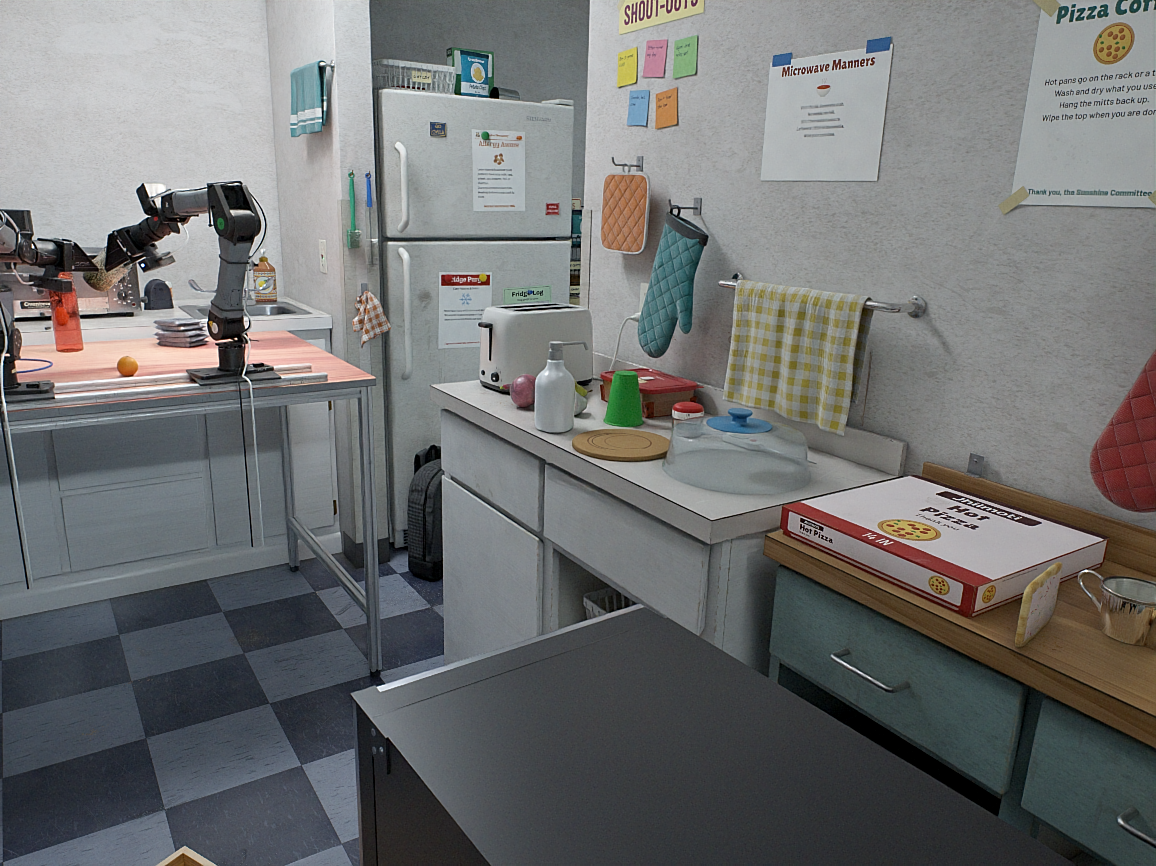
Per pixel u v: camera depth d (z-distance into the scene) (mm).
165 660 2531
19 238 1920
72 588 2830
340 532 3309
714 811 712
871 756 788
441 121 2969
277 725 2241
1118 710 869
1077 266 1214
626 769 761
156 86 3154
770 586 1384
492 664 931
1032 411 1294
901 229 1445
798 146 1606
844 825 700
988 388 1349
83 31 2997
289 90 3157
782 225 1665
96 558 2843
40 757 2092
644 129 1981
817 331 1538
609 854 662
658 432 1725
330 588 3014
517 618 1875
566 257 3371
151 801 1954
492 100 3052
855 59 1478
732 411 1461
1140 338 1157
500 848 665
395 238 3059
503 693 871
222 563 3079
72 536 2788
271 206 3468
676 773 757
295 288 3418
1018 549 1123
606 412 1789
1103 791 904
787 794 735
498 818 697
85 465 2758
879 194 1472
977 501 1300
